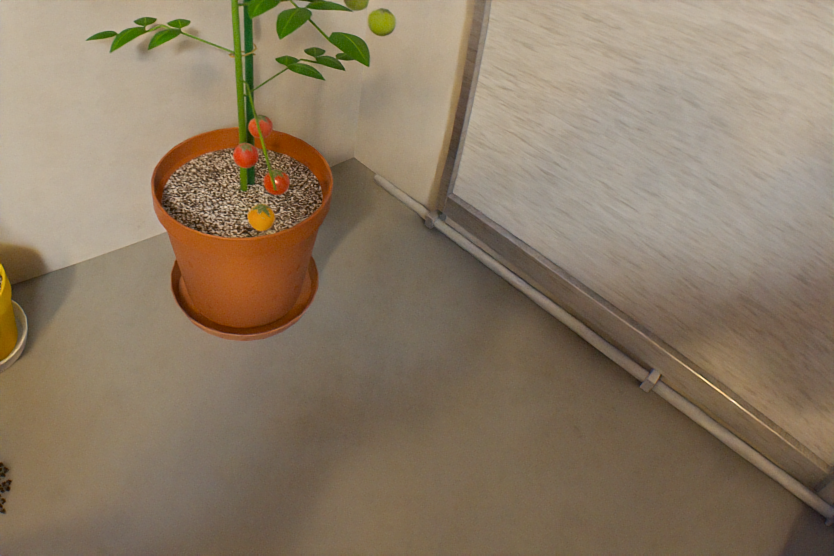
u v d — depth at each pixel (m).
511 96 0.672
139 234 0.845
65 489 0.461
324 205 0.606
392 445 0.508
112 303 0.727
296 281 0.664
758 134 0.367
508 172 0.702
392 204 0.917
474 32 0.691
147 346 0.658
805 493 0.173
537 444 0.473
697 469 0.354
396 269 0.772
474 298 0.702
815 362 0.264
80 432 0.532
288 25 0.433
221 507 0.451
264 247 0.567
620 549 0.306
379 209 0.907
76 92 0.692
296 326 0.685
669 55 0.455
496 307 0.681
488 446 0.486
